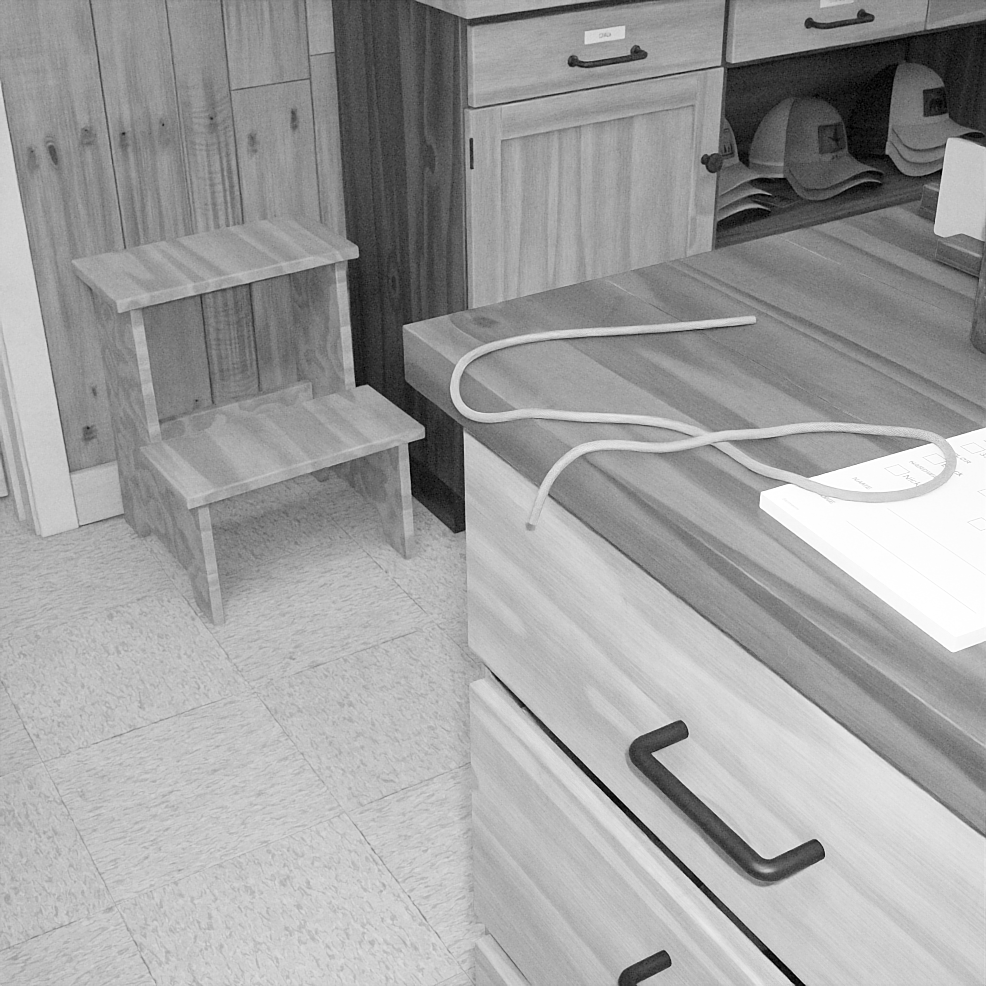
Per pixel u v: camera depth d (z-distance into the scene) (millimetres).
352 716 2050
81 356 2382
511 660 980
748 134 2879
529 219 2182
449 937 1697
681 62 2195
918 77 2780
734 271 1013
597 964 991
